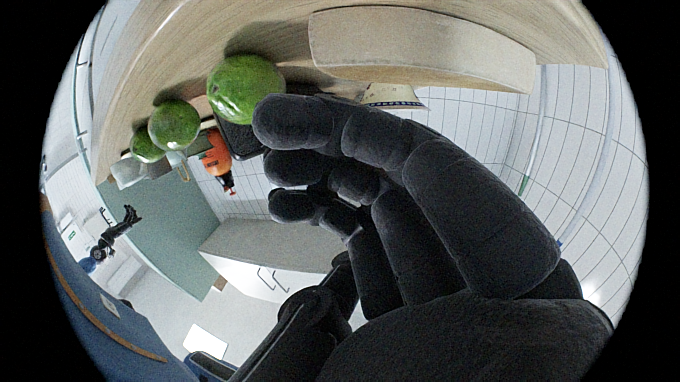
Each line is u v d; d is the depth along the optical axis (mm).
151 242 409
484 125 449
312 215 60
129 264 999
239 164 651
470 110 432
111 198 223
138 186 366
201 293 638
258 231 745
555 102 190
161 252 455
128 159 147
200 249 622
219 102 52
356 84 218
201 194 773
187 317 972
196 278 636
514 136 428
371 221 63
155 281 1250
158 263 422
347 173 51
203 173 701
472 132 474
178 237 577
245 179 696
